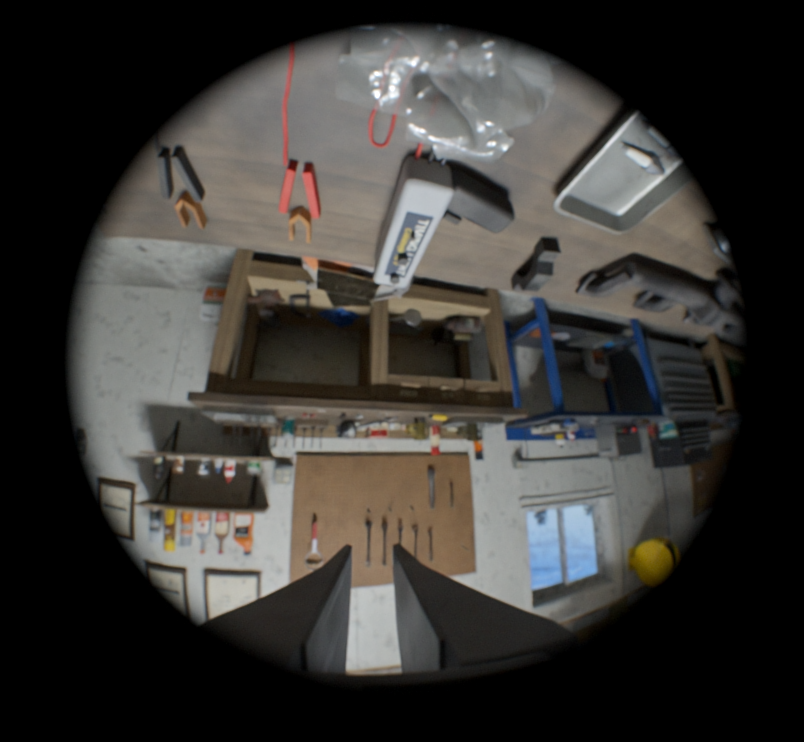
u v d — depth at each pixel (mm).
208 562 1476
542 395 2530
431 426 2022
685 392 2430
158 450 1589
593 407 2664
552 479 2287
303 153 329
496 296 1985
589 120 283
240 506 1565
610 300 659
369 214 426
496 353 1825
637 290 615
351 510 1784
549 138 311
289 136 307
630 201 387
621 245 480
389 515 1837
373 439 1993
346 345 2161
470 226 451
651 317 737
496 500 2097
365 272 1009
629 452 2194
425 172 328
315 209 389
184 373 1775
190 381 1771
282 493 1725
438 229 457
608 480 2447
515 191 387
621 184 361
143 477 1513
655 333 2757
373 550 1739
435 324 2107
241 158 327
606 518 2340
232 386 1330
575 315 2413
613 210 406
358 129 305
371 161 345
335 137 313
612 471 2484
